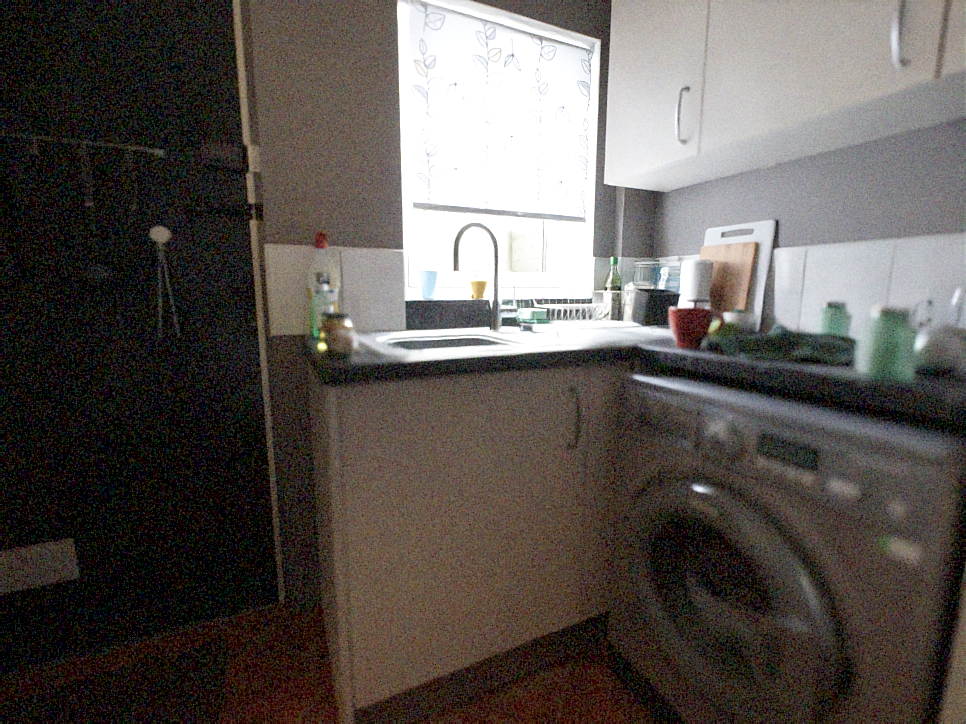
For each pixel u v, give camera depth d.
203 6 1.187
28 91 1.068
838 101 0.934
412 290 1.598
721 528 0.812
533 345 1.067
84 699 1.126
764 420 0.770
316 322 1.217
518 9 1.481
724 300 1.488
